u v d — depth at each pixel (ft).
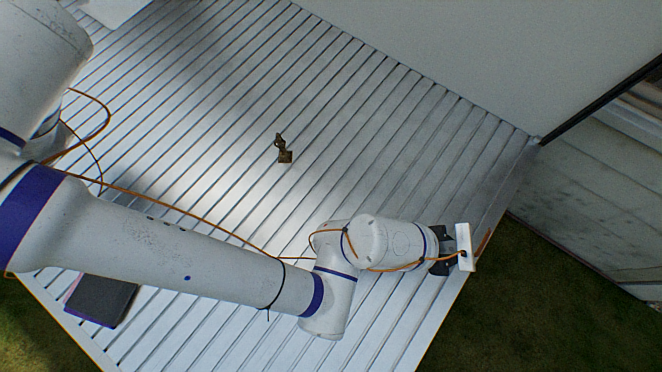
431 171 2.956
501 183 2.953
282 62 3.447
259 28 3.634
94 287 2.496
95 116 3.188
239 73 3.391
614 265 4.616
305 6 3.697
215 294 1.316
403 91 3.300
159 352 2.395
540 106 2.780
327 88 3.315
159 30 3.624
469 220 2.779
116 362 2.370
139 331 2.449
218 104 3.241
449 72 3.121
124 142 3.075
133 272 1.090
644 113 2.832
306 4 3.658
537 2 2.157
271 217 2.791
